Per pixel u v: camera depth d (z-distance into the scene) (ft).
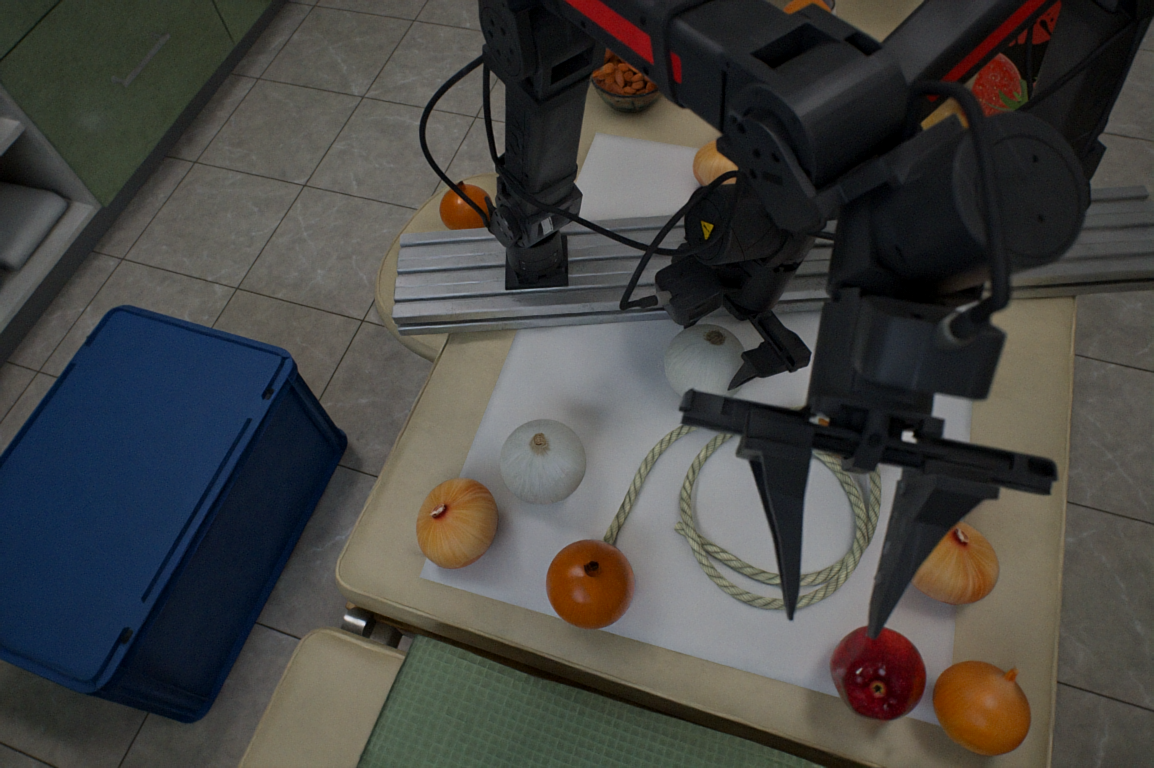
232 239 6.444
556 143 2.202
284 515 4.943
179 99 6.689
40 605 3.926
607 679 2.427
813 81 1.180
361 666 2.465
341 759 2.333
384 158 6.761
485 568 2.580
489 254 3.051
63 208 6.137
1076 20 2.046
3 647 3.793
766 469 1.181
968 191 0.993
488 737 2.254
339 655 2.488
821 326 1.270
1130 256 2.843
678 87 1.407
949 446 1.229
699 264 2.254
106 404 4.488
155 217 6.639
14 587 3.984
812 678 2.334
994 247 0.796
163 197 6.749
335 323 5.942
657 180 3.349
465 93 7.087
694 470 2.654
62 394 4.547
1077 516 4.784
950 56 1.807
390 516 2.704
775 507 1.204
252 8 7.220
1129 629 4.442
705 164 3.152
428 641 2.427
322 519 5.171
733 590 2.446
